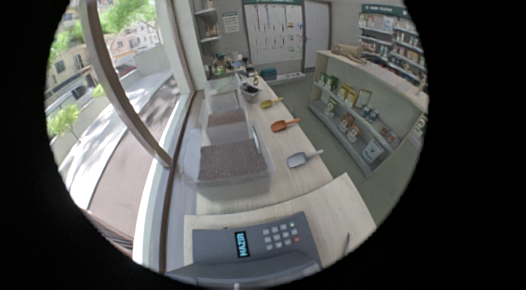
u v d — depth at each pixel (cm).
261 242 14.8
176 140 75.2
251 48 248.7
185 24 105.3
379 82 70.4
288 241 13.5
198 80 140.0
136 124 40.6
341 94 115.3
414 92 29.7
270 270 5.8
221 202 37.1
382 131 58.7
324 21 232.8
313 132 146.4
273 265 7.2
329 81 133.7
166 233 26.8
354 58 94.7
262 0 192.9
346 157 99.4
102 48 24.3
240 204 35.8
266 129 68.4
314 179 37.7
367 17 111.5
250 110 85.9
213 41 234.0
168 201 41.7
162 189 44.7
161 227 27.6
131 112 38.9
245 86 92.3
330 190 25.3
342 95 113.8
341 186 24.7
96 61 23.2
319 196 25.2
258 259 11.0
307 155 45.8
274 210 25.7
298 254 8.6
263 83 119.0
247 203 35.8
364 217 11.7
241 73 130.4
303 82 271.6
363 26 126.9
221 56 195.9
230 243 15.3
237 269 7.5
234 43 241.9
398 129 47.3
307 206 23.8
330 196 23.6
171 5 88.0
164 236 25.3
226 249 13.9
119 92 33.4
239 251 13.3
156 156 50.7
